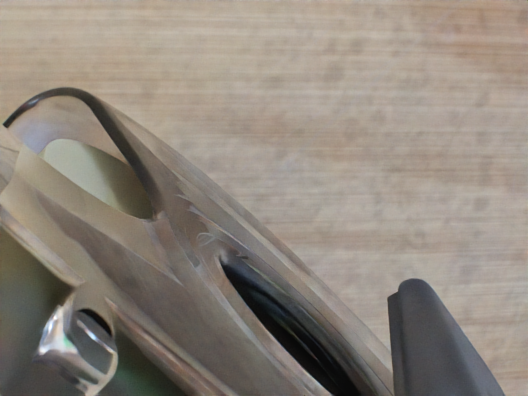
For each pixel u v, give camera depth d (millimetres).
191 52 147
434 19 153
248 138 154
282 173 157
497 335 176
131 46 145
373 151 159
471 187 165
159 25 145
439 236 167
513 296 174
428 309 101
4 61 142
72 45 143
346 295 167
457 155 162
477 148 162
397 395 96
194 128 151
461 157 162
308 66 152
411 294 104
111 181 125
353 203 161
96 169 124
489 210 167
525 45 158
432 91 157
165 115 150
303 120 155
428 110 158
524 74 160
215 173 155
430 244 167
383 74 155
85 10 142
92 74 145
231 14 147
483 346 176
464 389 91
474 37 156
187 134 152
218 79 150
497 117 161
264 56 150
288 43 150
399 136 159
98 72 145
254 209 158
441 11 153
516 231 169
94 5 142
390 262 166
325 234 162
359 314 168
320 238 162
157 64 147
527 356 179
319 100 154
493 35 156
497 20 156
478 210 166
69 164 117
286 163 156
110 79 146
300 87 153
